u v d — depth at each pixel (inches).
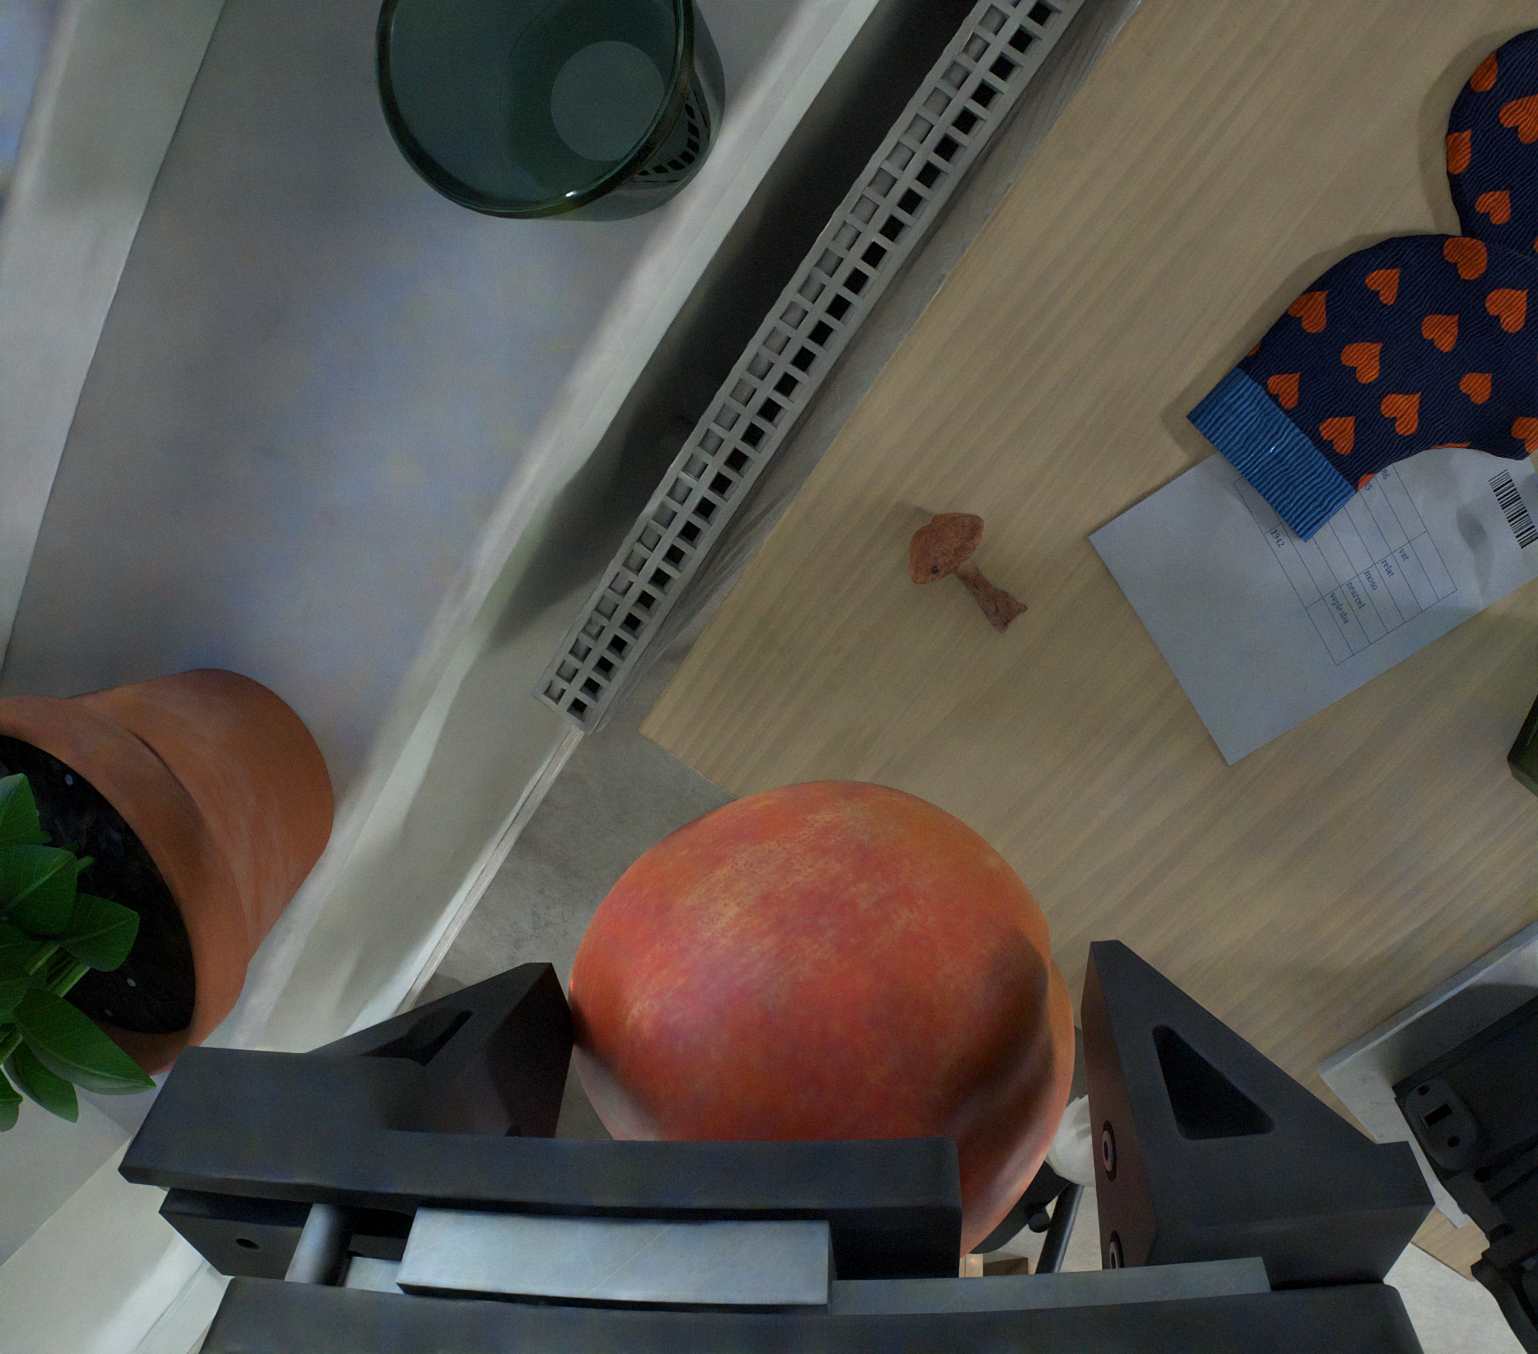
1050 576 16.87
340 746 12.75
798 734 18.62
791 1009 4.99
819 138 17.85
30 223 9.33
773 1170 3.48
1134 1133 4.45
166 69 9.64
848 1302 3.32
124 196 10.27
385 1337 3.06
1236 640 16.61
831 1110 4.88
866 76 17.72
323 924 22.17
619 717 51.42
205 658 12.70
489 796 36.60
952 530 16.01
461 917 54.84
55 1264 16.73
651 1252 3.36
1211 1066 4.66
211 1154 3.71
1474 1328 55.87
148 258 10.99
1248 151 14.09
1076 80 27.27
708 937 5.29
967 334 15.81
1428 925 17.69
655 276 10.41
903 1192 3.35
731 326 22.36
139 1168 3.67
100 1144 16.11
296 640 12.34
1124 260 14.99
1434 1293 55.43
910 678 17.90
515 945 57.50
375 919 29.06
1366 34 13.21
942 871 5.57
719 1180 3.47
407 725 13.05
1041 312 15.49
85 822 9.82
